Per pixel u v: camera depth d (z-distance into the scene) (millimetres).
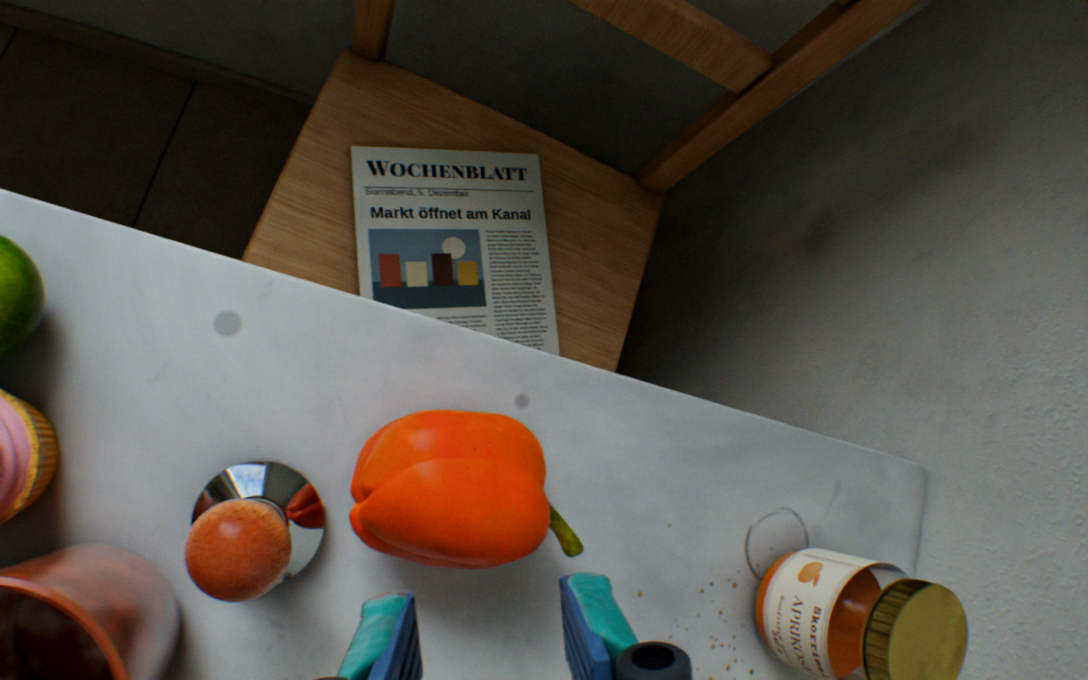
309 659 272
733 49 488
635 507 338
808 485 381
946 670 275
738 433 368
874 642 271
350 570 284
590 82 802
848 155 611
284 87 973
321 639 275
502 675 301
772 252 691
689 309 833
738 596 354
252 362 282
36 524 241
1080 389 339
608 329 673
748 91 523
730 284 755
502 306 627
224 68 943
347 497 288
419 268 602
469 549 235
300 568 266
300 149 584
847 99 635
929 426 438
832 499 387
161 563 257
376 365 301
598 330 668
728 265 772
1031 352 377
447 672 292
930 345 457
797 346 606
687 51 505
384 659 124
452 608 298
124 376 262
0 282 209
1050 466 344
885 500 403
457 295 612
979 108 465
